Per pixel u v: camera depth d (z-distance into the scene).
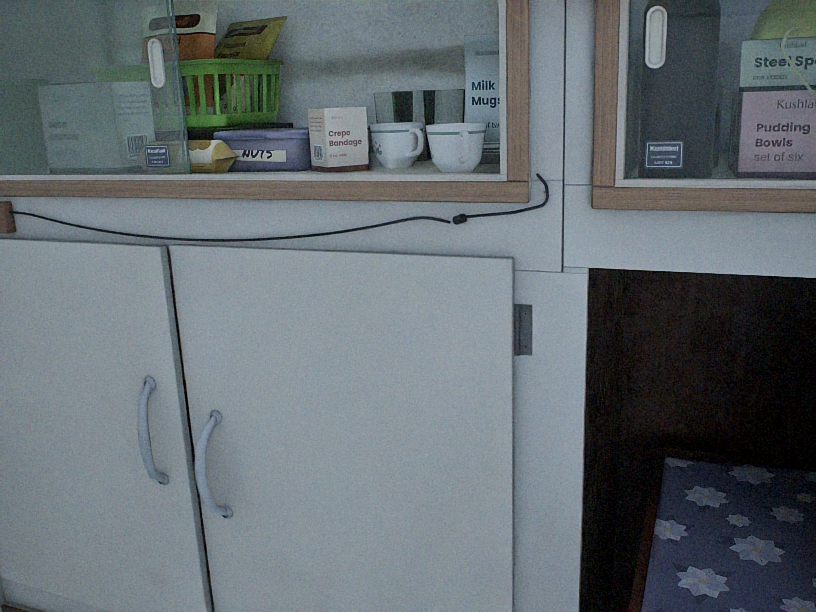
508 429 0.946
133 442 1.169
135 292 1.089
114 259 1.088
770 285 1.221
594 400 1.009
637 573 0.922
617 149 0.816
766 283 1.223
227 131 1.109
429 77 1.334
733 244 0.813
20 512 1.329
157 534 1.202
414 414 0.990
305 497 1.091
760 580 0.895
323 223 0.986
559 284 0.894
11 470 1.308
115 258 1.087
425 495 1.016
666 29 0.779
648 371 1.330
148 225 1.090
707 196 0.793
